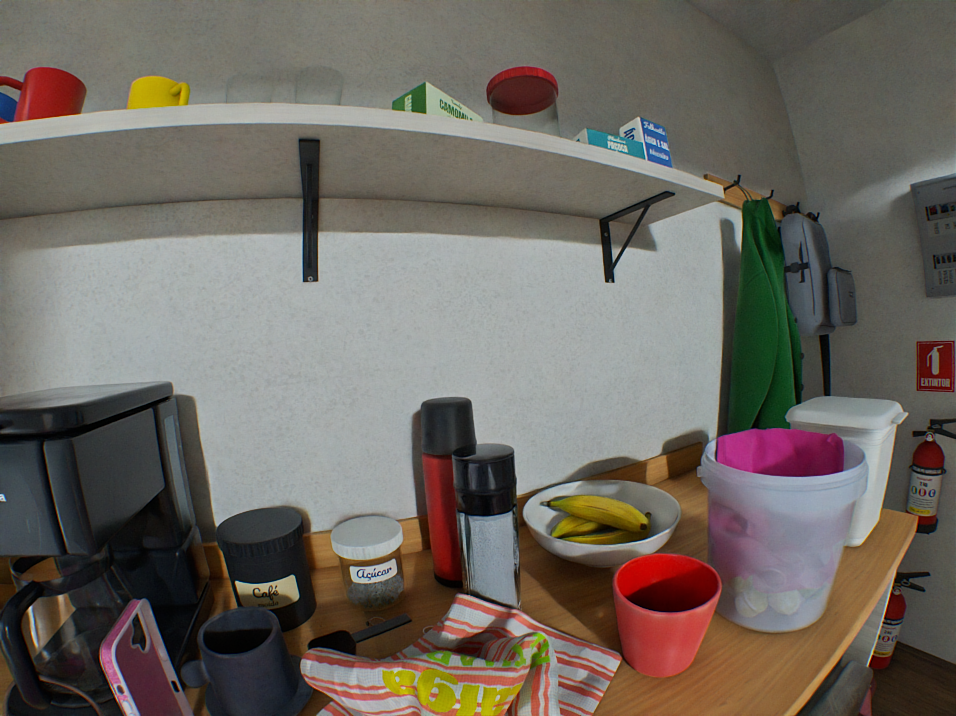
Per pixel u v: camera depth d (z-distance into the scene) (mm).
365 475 580
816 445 395
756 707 221
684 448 847
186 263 478
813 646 265
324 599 452
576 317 739
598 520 547
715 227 936
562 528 552
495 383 670
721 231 947
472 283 656
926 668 669
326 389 561
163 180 394
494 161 489
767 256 819
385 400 596
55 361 391
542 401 706
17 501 164
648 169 535
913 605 808
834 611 300
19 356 363
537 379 703
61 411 190
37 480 173
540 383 705
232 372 506
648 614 281
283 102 530
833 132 1073
